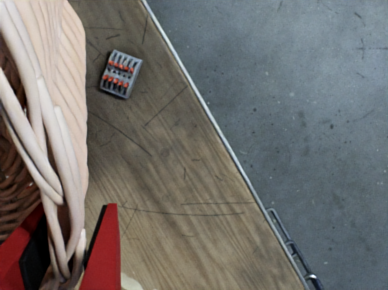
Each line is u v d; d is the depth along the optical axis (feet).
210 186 1.326
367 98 4.204
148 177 1.325
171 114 1.295
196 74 4.195
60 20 0.404
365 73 4.167
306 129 4.259
